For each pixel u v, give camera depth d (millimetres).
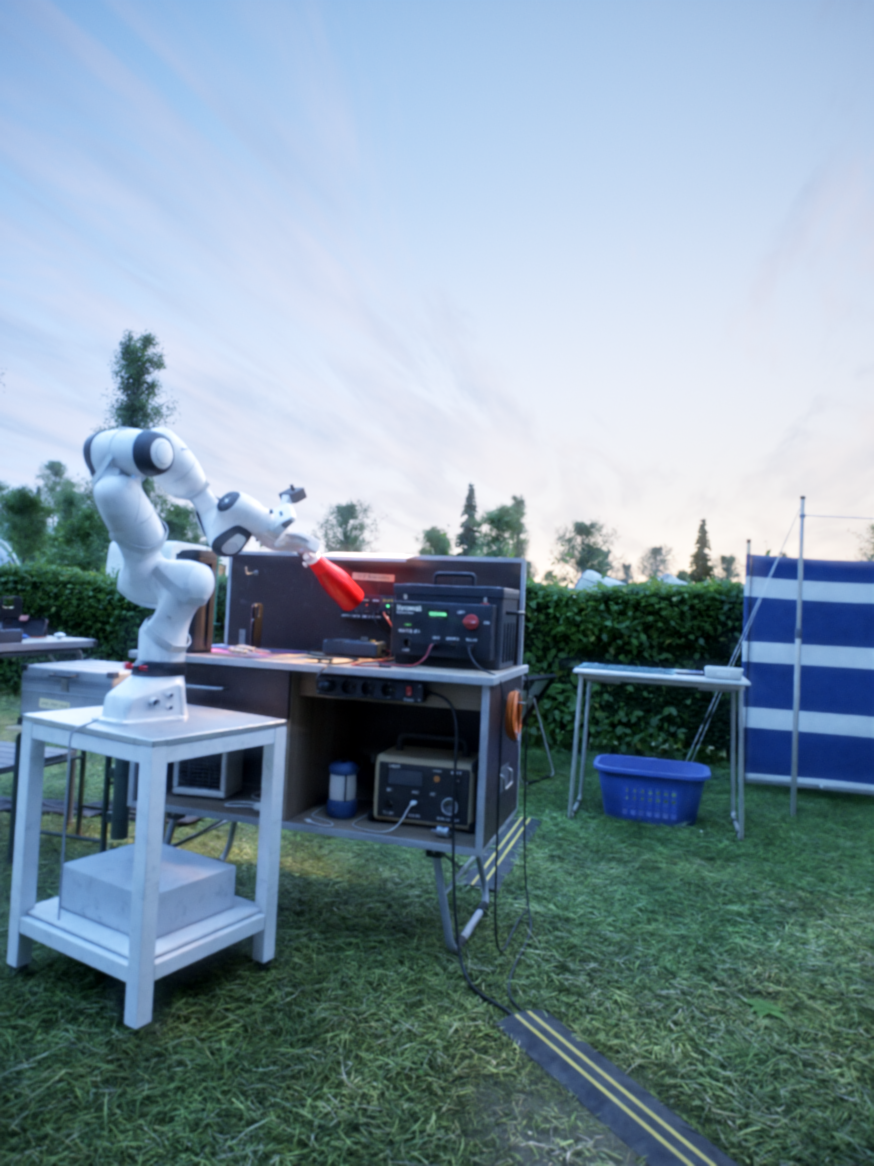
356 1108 1389
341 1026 1649
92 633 5736
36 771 1834
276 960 1943
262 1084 1448
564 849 2926
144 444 1691
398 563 2530
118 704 1770
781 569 4000
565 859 2781
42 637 2909
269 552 2667
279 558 2656
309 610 2614
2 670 5940
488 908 2340
